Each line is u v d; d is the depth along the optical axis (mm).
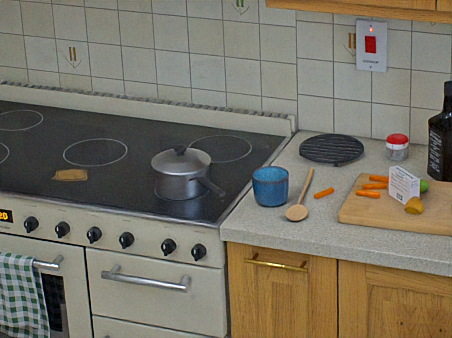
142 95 3971
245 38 3757
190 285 3434
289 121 3758
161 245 3392
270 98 3808
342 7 3283
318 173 3554
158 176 3438
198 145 3746
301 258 3301
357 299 3289
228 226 3307
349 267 3258
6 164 3687
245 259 3316
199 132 3826
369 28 3587
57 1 3946
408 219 3253
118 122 3916
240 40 3766
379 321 3296
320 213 3348
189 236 3374
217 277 3390
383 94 3666
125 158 3689
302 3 3320
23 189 3541
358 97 3700
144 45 3895
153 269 3458
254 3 3700
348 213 3295
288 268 3275
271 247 3275
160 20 3838
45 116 3980
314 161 3595
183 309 3476
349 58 3660
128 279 3426
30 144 3801
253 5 3704
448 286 3174
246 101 3843
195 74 3870
